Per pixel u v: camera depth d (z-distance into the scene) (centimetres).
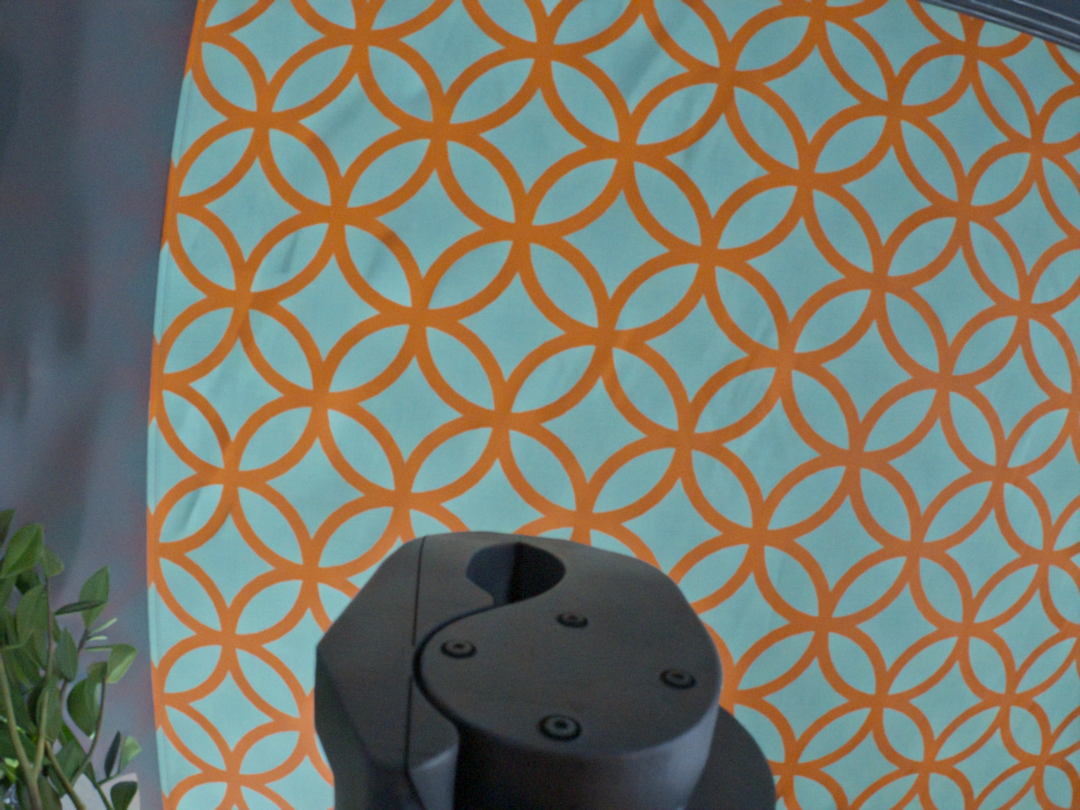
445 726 7.0
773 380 43.0
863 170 41.6
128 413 40.1
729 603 44.6
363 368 42.6
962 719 46.1
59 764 23.4
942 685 45.7
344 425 43.0
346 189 41.4
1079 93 40.9
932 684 45.7
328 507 43.6
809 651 45.1
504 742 6.9
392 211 41.6
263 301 42.1
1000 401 43.4
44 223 29.8
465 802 7.2
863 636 45.1
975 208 41.9
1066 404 43.5
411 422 43.0
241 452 43.1
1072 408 43.5
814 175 41.6
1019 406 43.4
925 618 45.0
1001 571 44.8
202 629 44.5
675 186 41.6
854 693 45.6
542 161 41.4
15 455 29.7
